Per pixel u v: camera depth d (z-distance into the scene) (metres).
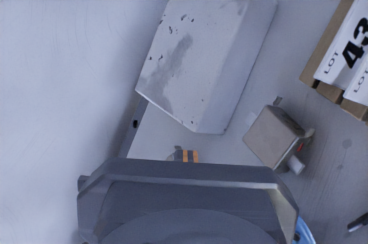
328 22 0.366
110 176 0.198
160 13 0.558
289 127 0.355
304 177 0.369
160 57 0.458
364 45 0.297
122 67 0.563
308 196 0.364
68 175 0.595
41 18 0.451
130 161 0.215
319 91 0.337
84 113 0.560
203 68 0.408
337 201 0.342
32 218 0.588
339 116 0.350
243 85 0.426
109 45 0.532
